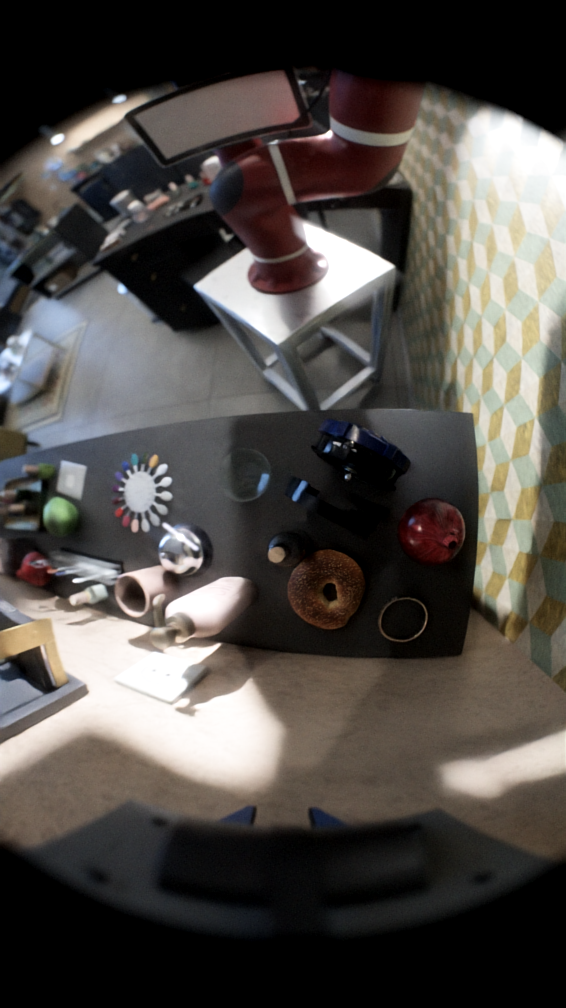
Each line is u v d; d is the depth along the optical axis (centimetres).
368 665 32.6
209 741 18.0
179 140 12.2
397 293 100.6
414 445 33.5
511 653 29.2
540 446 28.8
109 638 34.7
